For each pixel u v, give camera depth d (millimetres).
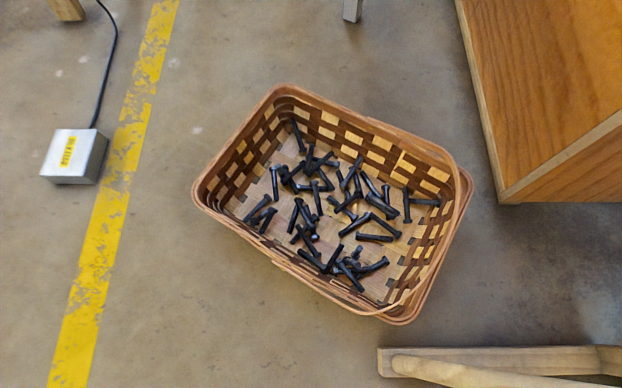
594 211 663
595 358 518
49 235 647
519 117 545
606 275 613
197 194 543
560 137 448
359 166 693
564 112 440
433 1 900
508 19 576
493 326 580
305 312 591
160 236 646
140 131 739
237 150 615
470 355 522
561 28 444
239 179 655
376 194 657
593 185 519
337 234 643
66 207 670
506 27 582
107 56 827
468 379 373
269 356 563
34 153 719
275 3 897
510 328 578
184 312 591
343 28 860
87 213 665
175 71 806
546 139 477
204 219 659
